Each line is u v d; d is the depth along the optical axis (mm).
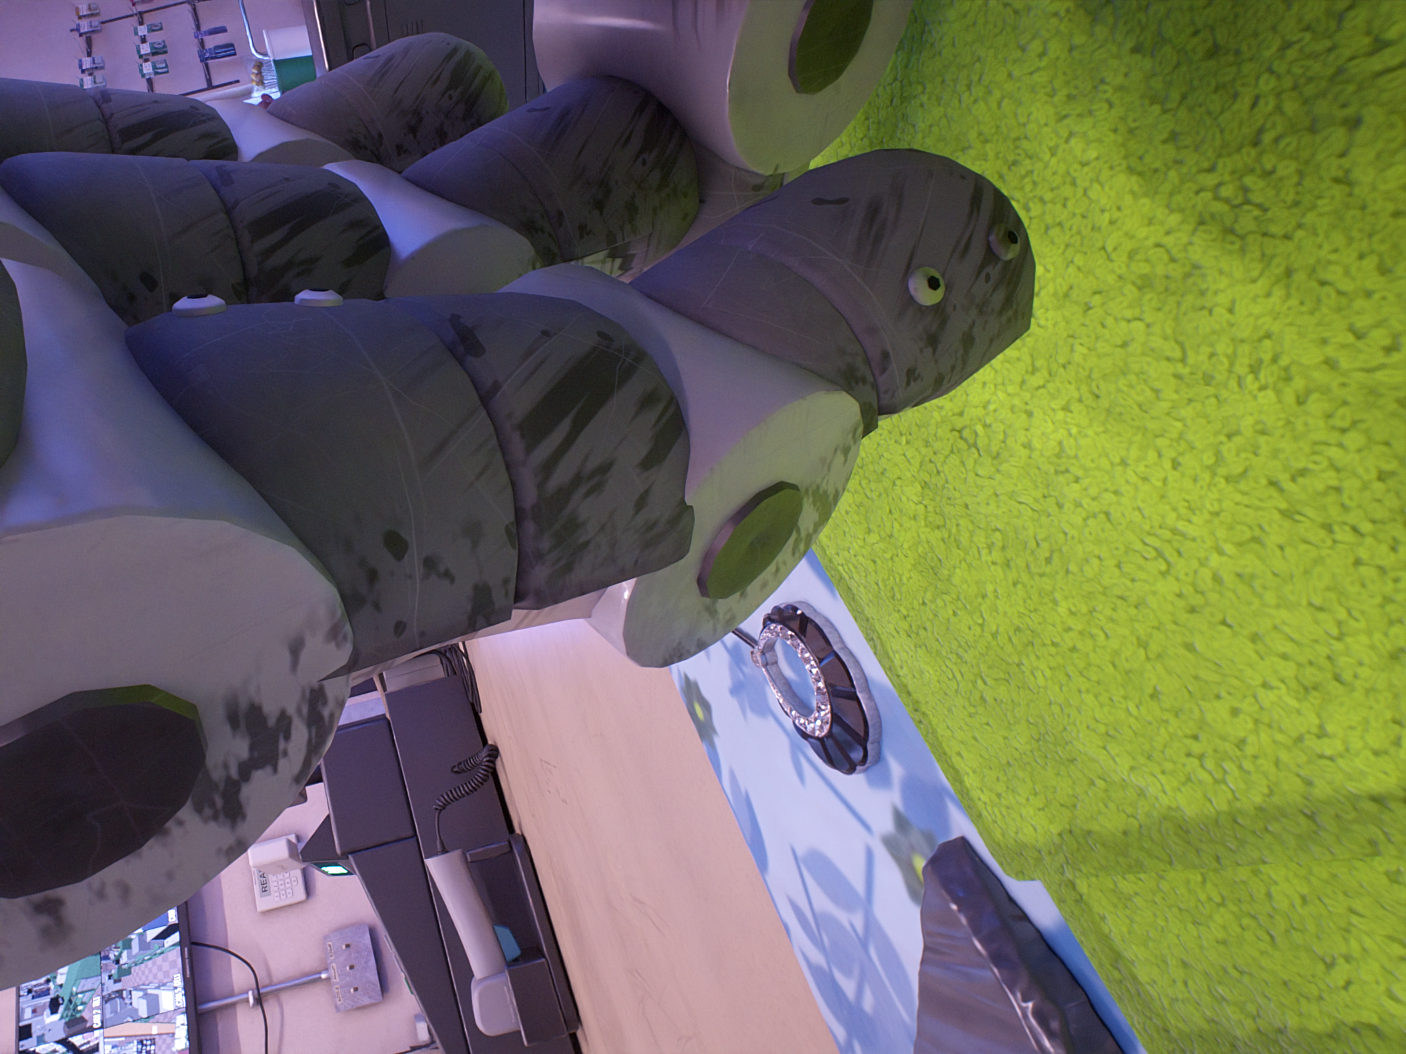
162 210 56
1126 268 72
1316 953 72
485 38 210
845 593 130
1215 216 64
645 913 373
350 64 97
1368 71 53
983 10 79
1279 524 65
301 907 2069
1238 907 78
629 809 352
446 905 834
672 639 52
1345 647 62
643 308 53
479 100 97
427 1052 1879
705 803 250
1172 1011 89
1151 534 76
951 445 98
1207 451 69
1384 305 55
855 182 57
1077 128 73
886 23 76
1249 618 69
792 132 77
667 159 76
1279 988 76
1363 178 54
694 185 78
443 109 95
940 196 54
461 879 833
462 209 69
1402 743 60
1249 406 65
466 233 65
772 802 196
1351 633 62
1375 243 55
